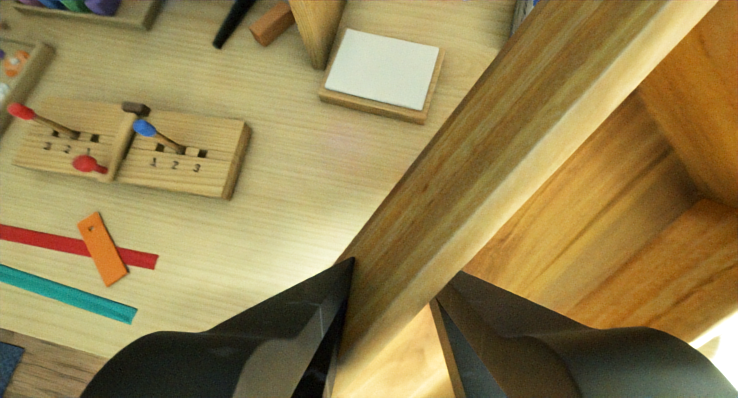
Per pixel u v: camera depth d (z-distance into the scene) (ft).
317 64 1.081
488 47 1.110
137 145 0.983
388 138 1.027
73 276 0.943
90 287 0.931
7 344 3.339
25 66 1.113
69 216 0.999
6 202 1.023
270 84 1.107
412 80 1.002
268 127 1.058
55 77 1.158
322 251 0.931
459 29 1.138
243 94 1.100
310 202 0.976
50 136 1.007
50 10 1.197
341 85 1.008
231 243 0.950
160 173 0.952
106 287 0.929
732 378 0.793
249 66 1.133
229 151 0.962
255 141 1.045
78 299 0.921
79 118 1.021
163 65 1.152
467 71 1.086
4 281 0.947
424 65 1.016
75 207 1.007
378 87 1.000
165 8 1.230
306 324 0.184
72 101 1.041
